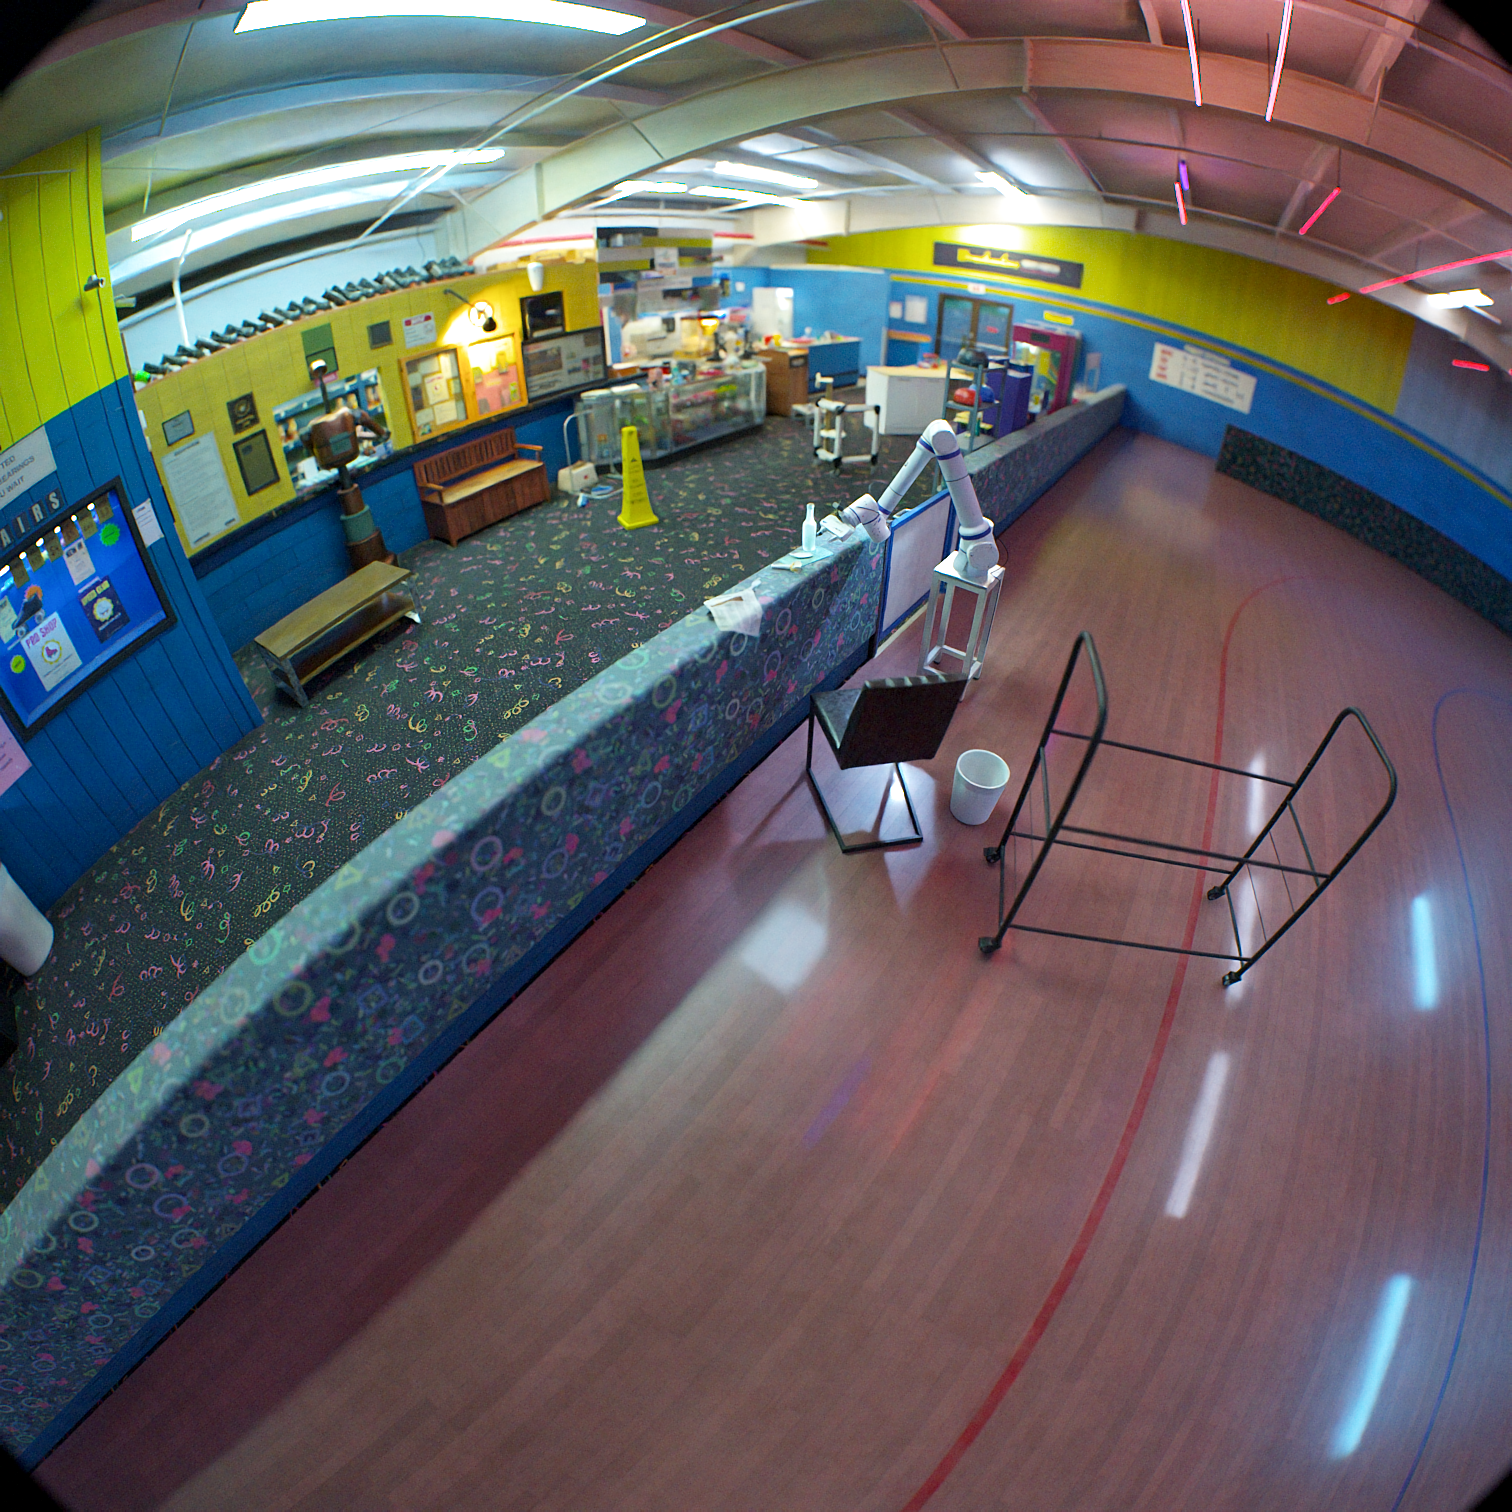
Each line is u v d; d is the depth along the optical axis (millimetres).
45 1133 1241
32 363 1077
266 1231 1375
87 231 903
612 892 2582
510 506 5675
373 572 4078
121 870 2497
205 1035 1137
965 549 2905
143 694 2597
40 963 1882
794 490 6090
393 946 1608
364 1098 1667
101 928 2183
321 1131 1519
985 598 3077
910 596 4062
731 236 9366
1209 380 8810
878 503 2953
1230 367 8348
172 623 2626
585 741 2014
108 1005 1871
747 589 2665
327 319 3470
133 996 1950
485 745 3302
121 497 1998
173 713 2838
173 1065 1050
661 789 2515
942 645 3739
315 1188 1568
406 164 3164
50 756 2063
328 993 1434
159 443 2788
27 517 1481
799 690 3187
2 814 1776
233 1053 1170
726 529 5327
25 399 1149
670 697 2306
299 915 1451
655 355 9417
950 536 4211
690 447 6964
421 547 5418
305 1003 1367
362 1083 1642
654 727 2302
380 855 1623
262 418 3480
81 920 2187
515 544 5270
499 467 5749
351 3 748
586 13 1556
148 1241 875
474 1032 2131
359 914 1478
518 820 1890
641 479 5175
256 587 4187
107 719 2400
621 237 5307
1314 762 1864
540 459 5724
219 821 2836
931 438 2501
